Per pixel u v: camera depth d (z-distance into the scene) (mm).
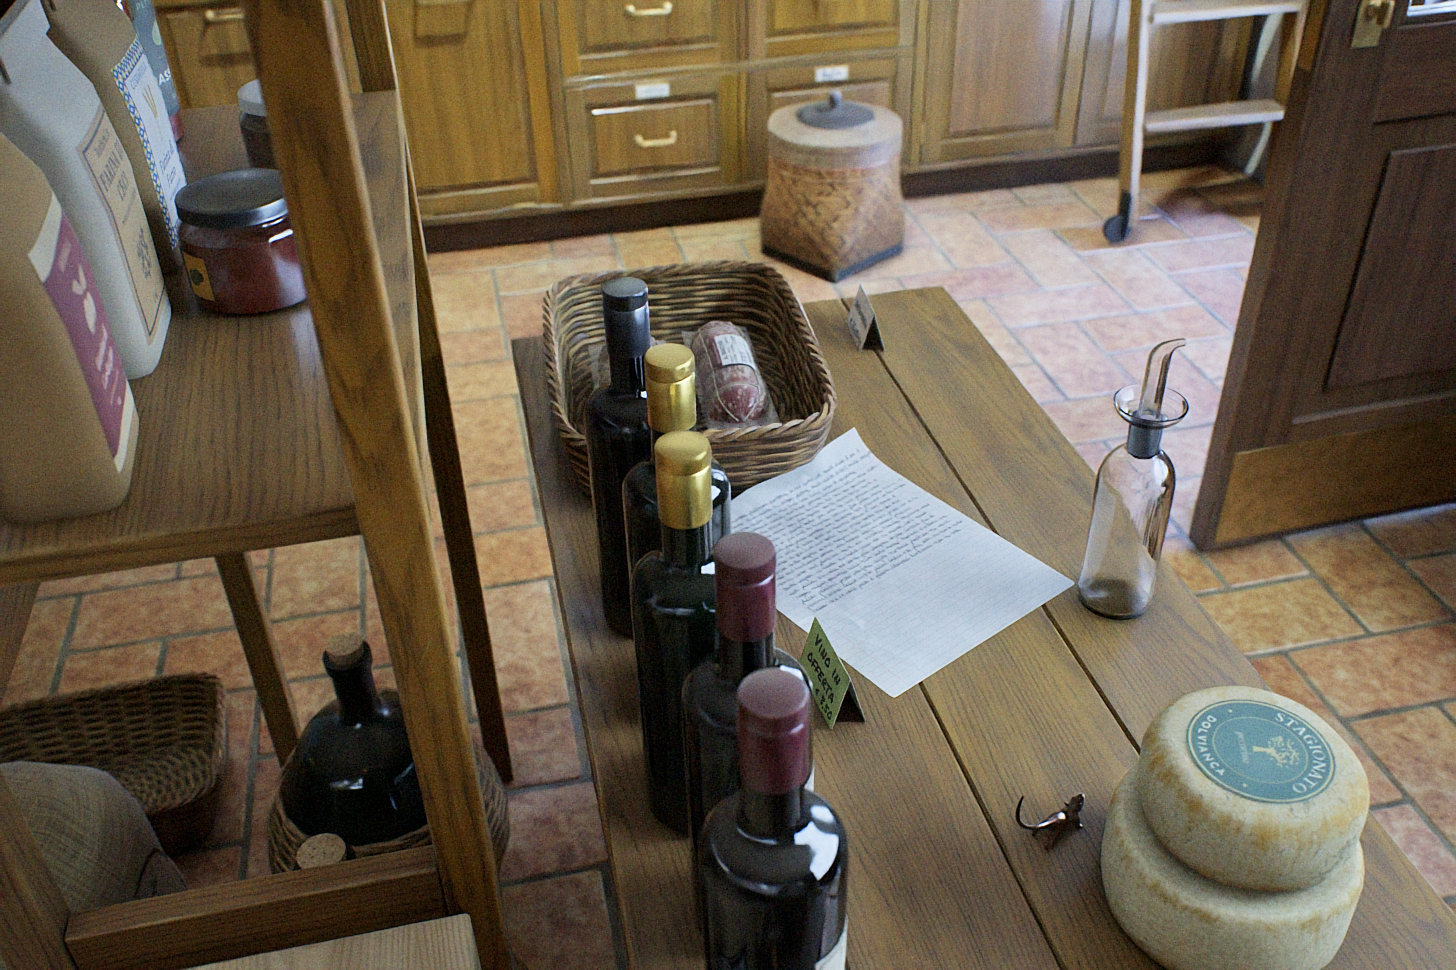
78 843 1317
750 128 3246
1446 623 2082
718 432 1164
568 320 1432
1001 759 956
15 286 634
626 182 3254
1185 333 2871
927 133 3360
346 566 2262
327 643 1427
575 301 1435
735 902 626
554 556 1163
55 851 1290
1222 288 3041
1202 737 791
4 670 803
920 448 1291
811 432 1187
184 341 871
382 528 686
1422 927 832
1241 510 2186
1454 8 1764
